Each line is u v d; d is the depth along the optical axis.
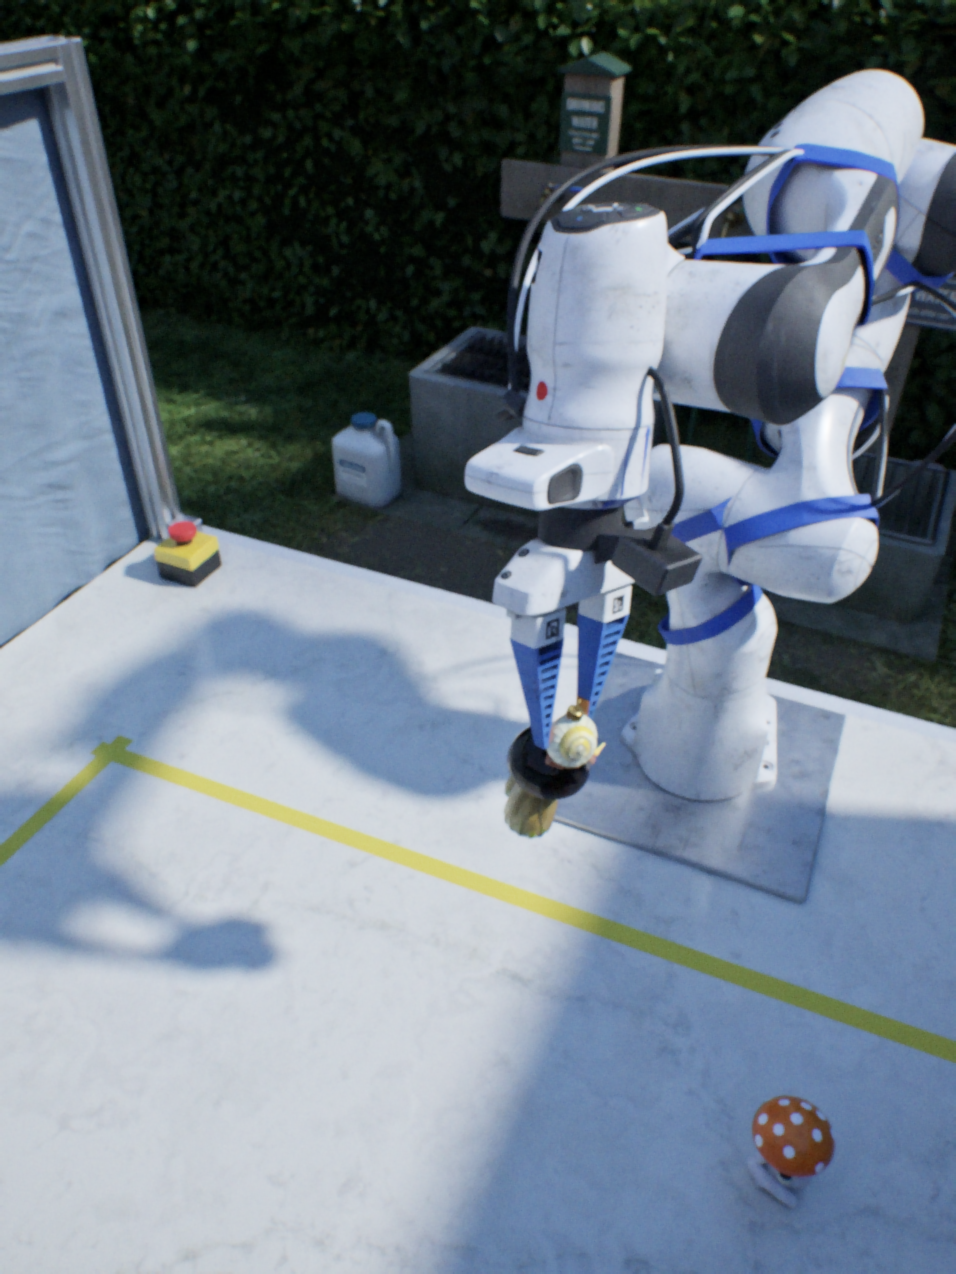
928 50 2.593
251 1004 0.930
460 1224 0.781
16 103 1.157
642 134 2.974
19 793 1.138
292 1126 0.840
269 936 0.989
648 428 0.636
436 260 3.559
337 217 3.648
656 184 2.766
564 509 0.656
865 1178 0.811
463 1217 0.785
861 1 2.585
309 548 2.918
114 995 0.936
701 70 2.766
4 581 1.329
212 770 1.170
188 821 1.107
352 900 1.025
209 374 3.913
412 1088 0.867
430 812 1.121
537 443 0.632
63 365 1.330
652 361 0.618
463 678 1.307
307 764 1.179
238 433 3.488
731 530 0.925
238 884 1.039
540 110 3.036
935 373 2.976
